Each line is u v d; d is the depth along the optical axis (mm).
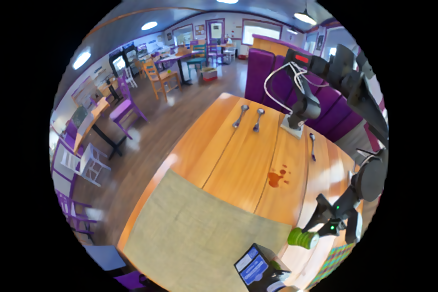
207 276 98
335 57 55
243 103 412
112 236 407
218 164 269
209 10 1890
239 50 3526
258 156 279
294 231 145
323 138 311
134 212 182
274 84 621
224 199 220
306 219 163
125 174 943
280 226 169
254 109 391
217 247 153
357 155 262
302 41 1668
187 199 218
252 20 1956
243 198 220
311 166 249
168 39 3878
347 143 417
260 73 604
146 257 105
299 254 101
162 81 1390
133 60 2922
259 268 69
